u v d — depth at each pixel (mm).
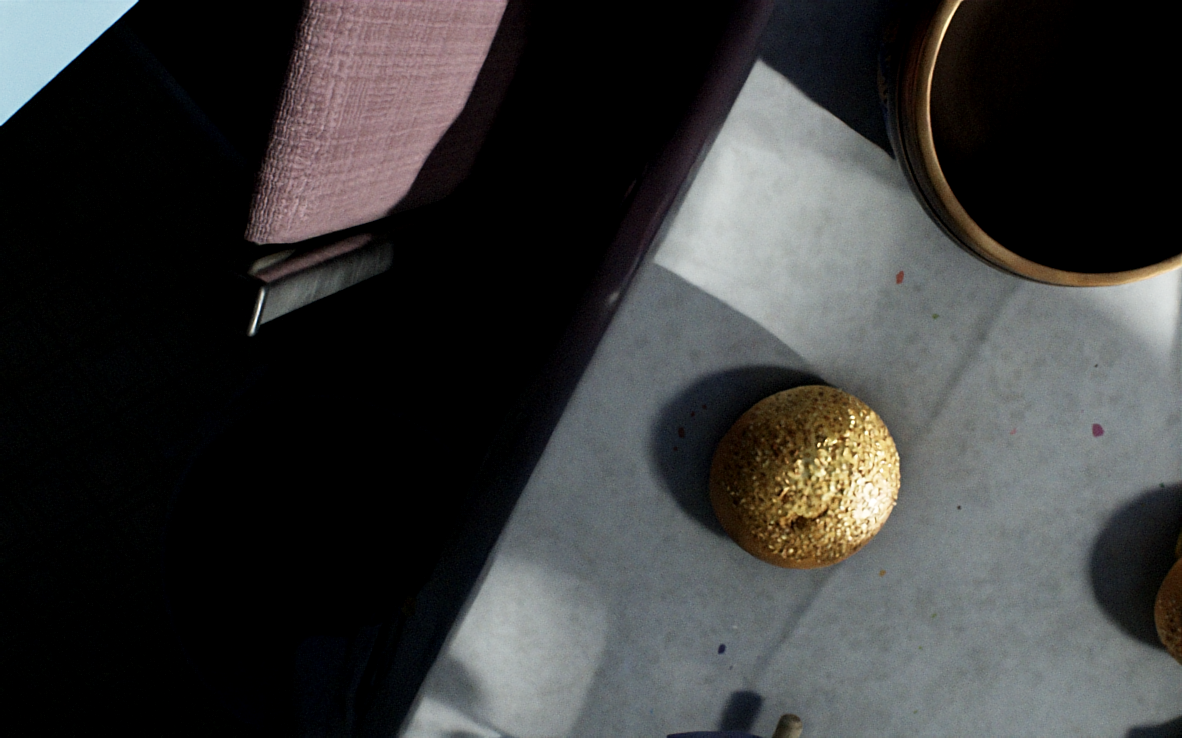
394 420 1272
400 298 1256
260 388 1310
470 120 541
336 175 439
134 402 1315
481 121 555
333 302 1281
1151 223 462
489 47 516
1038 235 467
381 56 432
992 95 461
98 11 124
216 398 1313
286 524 1264
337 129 426
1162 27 452
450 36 474
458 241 1261
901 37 421
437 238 570
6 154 1238
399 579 1317
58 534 1362
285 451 1273
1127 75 458
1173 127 462
